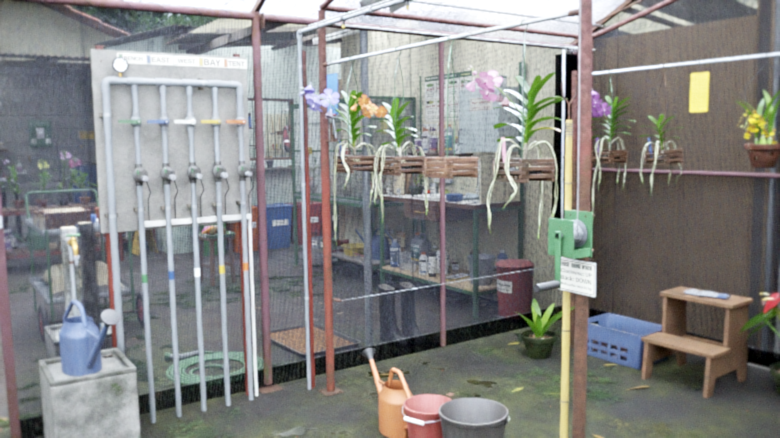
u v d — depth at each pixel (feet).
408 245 13.656
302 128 11.467
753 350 12.824
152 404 10.541
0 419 10.670
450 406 9.009
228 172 11.127
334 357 12.866
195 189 10.660
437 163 8.559
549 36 15.280
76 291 9.853
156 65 10.340
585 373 7.120
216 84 10.685
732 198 12.992
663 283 14.375
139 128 10.096
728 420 10.310
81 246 10.322
